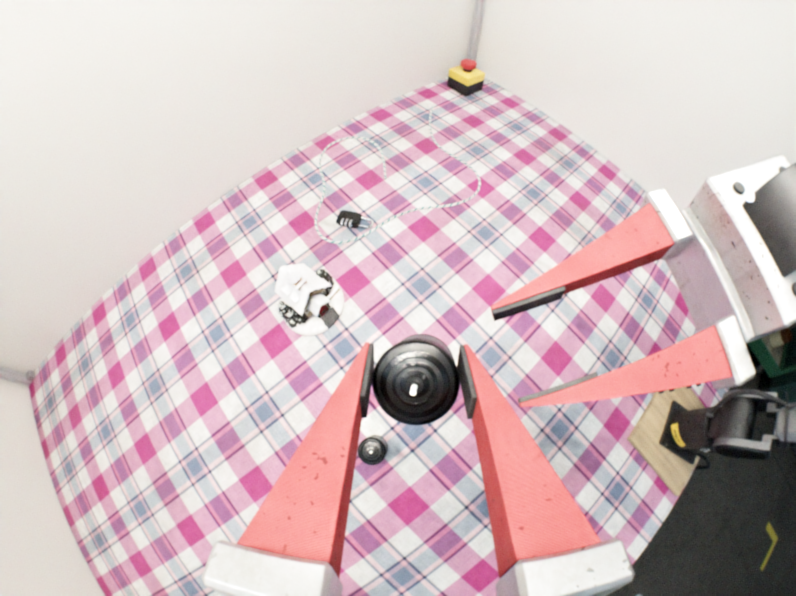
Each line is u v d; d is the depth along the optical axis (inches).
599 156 24.56
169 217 19.64
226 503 13.56
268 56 16.18
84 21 6.79
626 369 3.79
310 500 2.55
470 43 26.47
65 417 14.44
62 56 7.10
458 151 23.92
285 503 2.49
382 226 20.80
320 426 3.47
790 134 9.14
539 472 2.82
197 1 10.38
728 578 25.63
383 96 25.97
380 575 12.29
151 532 12.14
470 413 4.16
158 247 20.34
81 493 12.31
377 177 22.63
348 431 3.42
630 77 17.58
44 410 14.36
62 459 13.06
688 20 10.78
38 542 7.56
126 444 14.34
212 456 14.63
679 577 29.09
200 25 11.63
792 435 6.43
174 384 16.23
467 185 22.38
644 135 19.91
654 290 18.97
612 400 15.96
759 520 29.77
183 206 20.01
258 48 15.26
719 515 33.03
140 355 16.86
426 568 12.47
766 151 11.47
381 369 4.69
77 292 16.40
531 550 2.03
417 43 23.07
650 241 4.23
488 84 28.71
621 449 14.68
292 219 21.09
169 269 19.54
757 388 43.13
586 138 25.01
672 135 17.74
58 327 16.21
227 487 13.96
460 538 13.17
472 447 15.23
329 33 17.57
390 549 12.95
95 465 13.39
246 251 20.06
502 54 25.51
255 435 15.31
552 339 17.63
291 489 2.64
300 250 20.05
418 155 23.65
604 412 15.69
